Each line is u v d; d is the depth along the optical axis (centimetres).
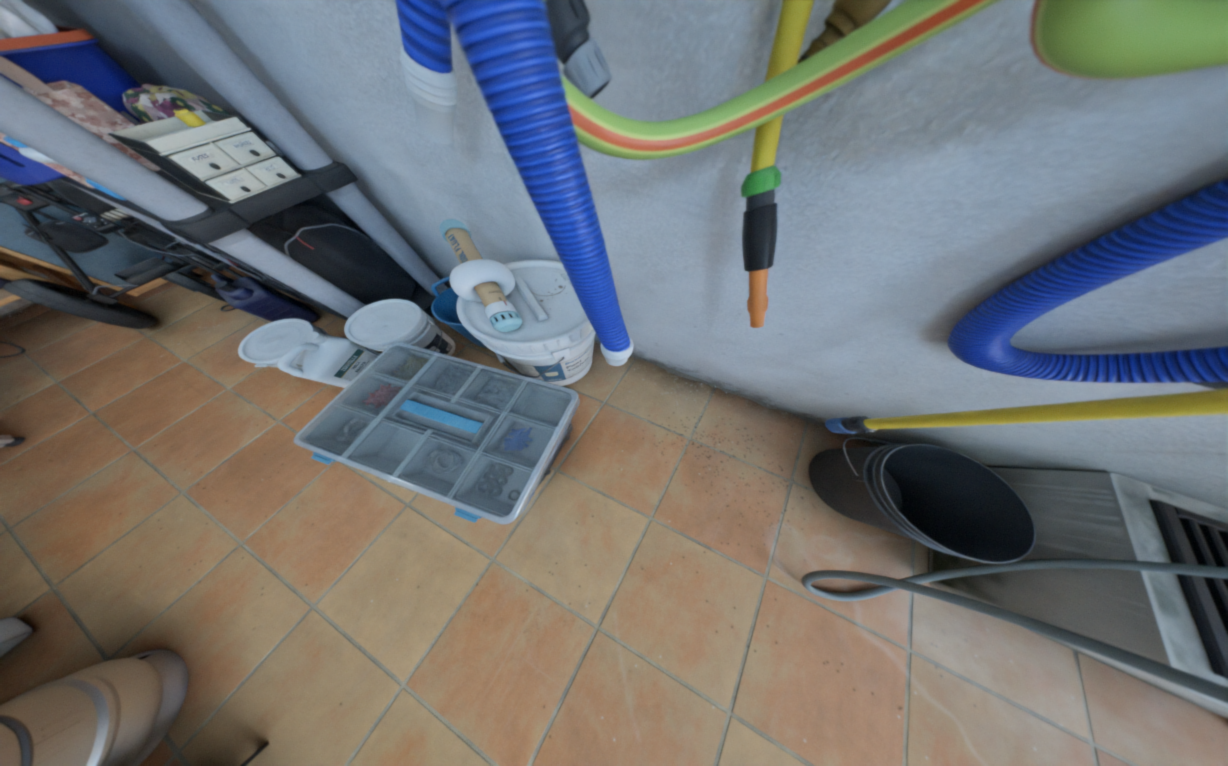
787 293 45.9
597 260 24.7
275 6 38.7
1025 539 51.4
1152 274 26.0
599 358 100.4
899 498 73.1
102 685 49.8
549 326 55.2
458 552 68.8
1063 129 20.9
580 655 58.4
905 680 55.6
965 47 19.6
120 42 62.3
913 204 28.6
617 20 25.9
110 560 69.3
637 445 82.7
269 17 40.5
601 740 52.1
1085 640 29.0
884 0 17.3
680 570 66.0
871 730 52.2
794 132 27.7
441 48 27.6
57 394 96.3
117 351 106.7
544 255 66.8
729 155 31.9
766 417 86.8
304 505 75.4
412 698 55.5
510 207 56.5
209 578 66.9
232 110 67.2
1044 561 49.6
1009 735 51.5
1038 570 51.5
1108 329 31.4
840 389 64.7
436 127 35.0
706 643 59.1
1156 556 44.0
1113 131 20.2
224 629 61.8
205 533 72.2
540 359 60.1
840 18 18.3
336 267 81.5
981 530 56.9
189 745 52.7
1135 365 30.1
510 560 67.8
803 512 72.2
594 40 20.4
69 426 89.8
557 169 17.4
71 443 86.4
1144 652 39.5
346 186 65.6
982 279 32.2
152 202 45.9
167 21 39.1
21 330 113.6
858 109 24.5
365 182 71.6
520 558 67.9
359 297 92.0
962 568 56.8
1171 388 34.3
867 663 57.0
